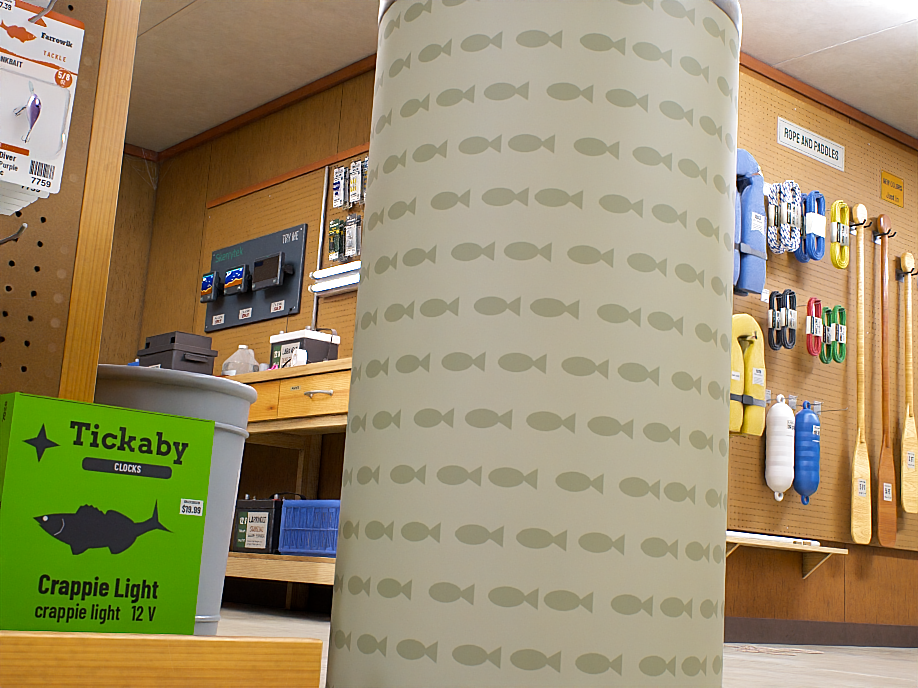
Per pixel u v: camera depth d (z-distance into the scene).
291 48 5.607
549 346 0.950
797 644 5.199
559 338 0.951
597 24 0.998
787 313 5.119
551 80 0.989
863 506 5.451
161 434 0.903
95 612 0.859
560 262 0.962
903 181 6.043
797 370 5.344
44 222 1.273
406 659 0.937
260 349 5.937
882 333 5.721
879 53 5.257
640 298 0.971
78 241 1.291
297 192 5.916
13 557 0.827
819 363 5.457
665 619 0.945
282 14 5.266
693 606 0.968
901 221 6.000
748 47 5.284
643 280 0.974
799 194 5.252
